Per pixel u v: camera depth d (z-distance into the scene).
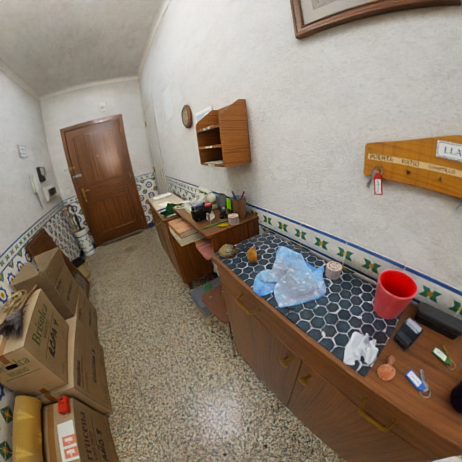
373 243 0.496
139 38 1.330
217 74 0.799
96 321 1.431
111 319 1.487
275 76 0.553
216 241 0.848
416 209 0.362
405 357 0.287
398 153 0.347
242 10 0.496
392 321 0.376
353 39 0.304
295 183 0.680
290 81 0.517
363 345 0.324
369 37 0.272
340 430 0.403
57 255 1.120
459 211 0.271
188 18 0.781
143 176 3.034
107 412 0.734
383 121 0.356
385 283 0.429
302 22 0.360
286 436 0.672
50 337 0.663
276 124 0.645
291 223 0.764
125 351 1.196
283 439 0.659
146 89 2.096
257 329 0.661
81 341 0.920
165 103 1.579
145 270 2.194
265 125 0.691
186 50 0.942
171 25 0.976
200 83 0.955
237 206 0.898
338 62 0.370
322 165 0.559
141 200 3.149
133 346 1.246
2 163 0.838
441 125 0.248
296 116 0.562
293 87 0.520
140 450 0.569
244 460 0.571
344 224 0.565
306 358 0.443
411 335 0.284
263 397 0.903
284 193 0.746
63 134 1.991
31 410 0.344
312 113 0.511
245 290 0.586
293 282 0.546
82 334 0.982
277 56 0.505
